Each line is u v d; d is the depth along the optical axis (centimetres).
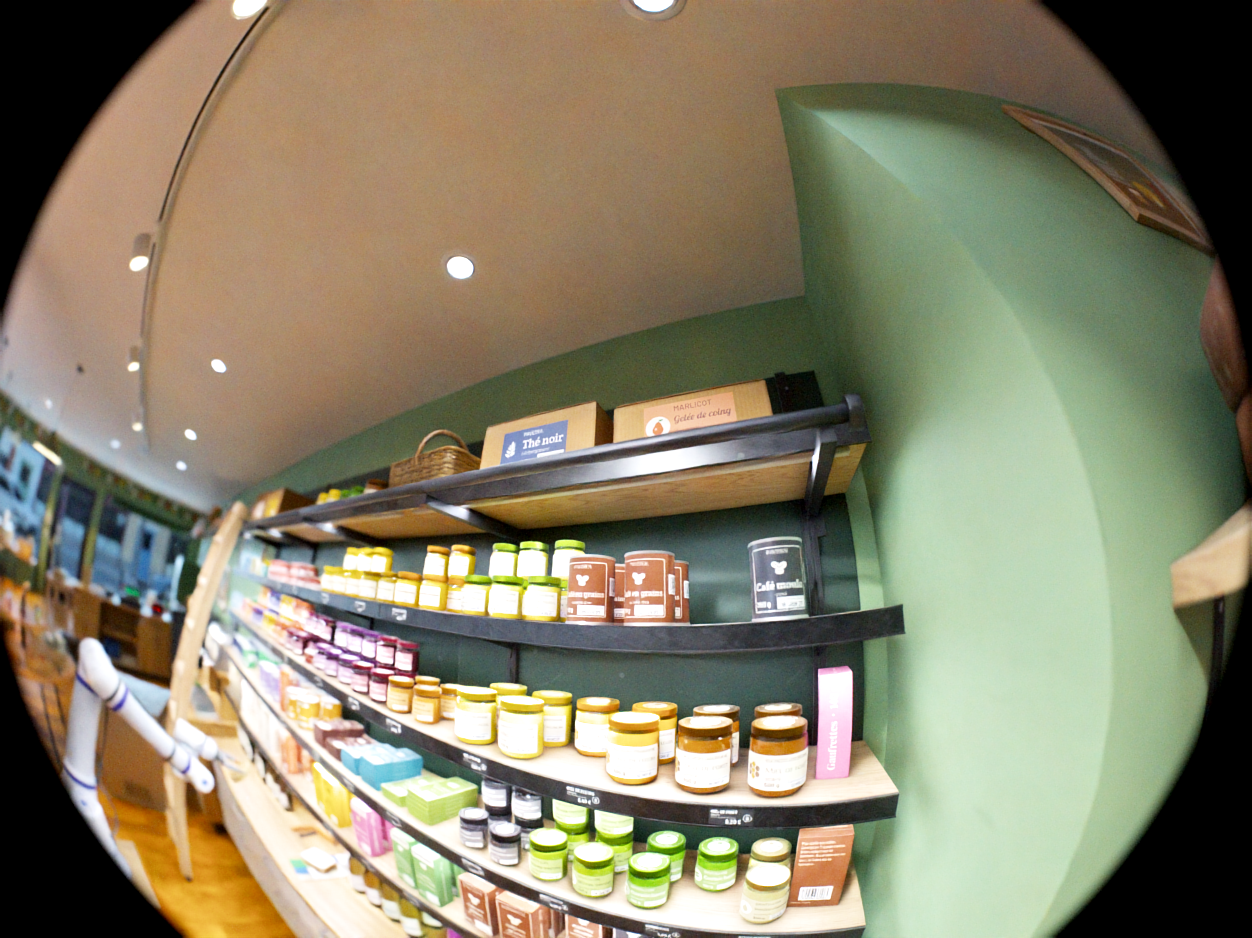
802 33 28.9
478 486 73.4
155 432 151.0
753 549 51.3
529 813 52.7
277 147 39.4
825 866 29.2
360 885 51.1
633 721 48.4
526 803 53.6
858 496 69.3
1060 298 13.3
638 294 97.8
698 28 32.4
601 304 101.6
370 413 153.9
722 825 34.2
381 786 58.4
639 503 75.6
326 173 51.6
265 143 36.7
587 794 42.4
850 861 34.9
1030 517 17.1
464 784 66.0
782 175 60.5
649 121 52.4
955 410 28.1
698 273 89.8
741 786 40.7
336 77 30.5
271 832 56.2
